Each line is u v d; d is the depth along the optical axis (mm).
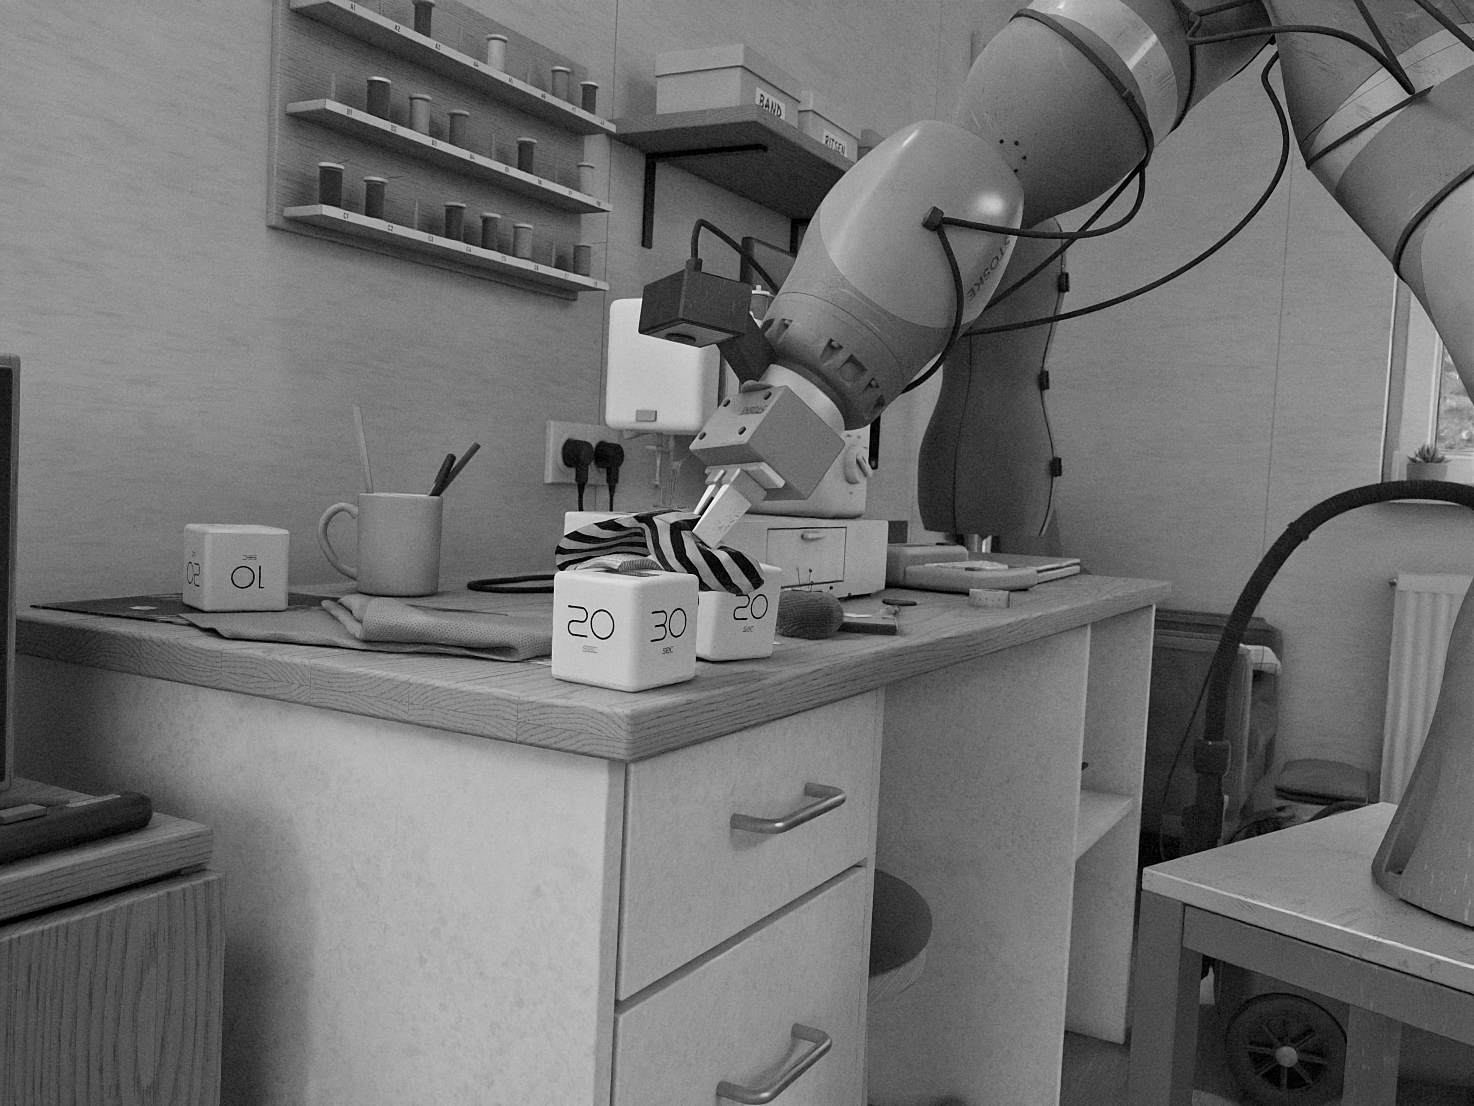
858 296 802
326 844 819
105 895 773
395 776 789
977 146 831
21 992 639
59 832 685
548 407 1671
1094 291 3448
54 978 654
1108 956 2080
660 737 721
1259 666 2868
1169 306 3356
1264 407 3252
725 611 878
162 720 892
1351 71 869
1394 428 3229
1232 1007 1954
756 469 786
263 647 852
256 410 1265
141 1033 701
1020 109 878
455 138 1413
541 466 1667
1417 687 3017
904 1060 1801
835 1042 1020
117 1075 690
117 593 1146
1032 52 864
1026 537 3055
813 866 959
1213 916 854
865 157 848
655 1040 775
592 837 719
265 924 848
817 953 977
